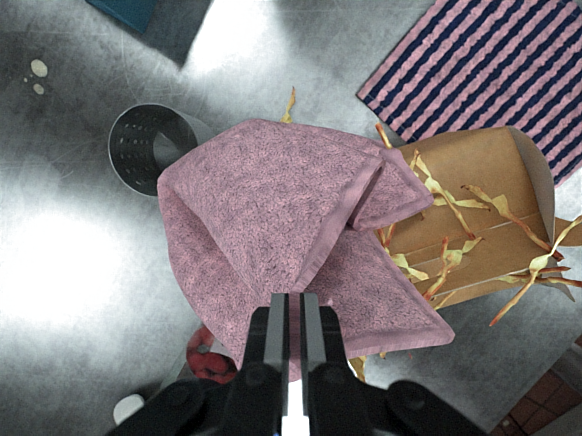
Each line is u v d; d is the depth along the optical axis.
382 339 0.135
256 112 0.352
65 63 0.348
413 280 0.256
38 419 0.453
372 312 0.152
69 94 0.355
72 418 0.450
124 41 0.341
